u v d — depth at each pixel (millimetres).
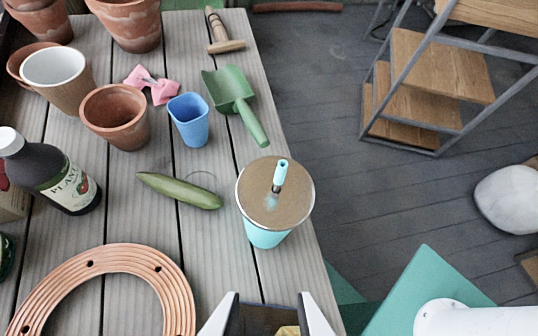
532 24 979
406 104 1538
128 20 575
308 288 455
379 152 1674
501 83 2120
